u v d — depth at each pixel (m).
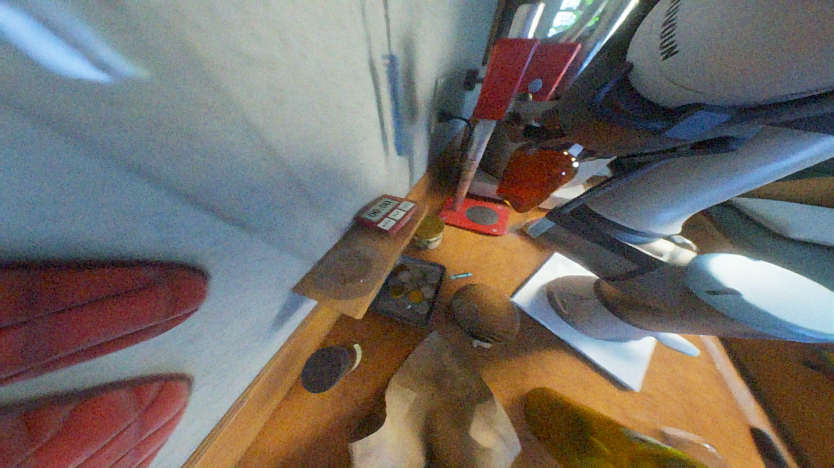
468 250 0.408
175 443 0.138
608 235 0.194
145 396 0.095
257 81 0.099
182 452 0.146
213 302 0.123
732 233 1.011
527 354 0.270
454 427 0.198
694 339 0.281
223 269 0.120
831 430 0.607
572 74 0.197
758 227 0.977
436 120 0.394
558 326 0.287
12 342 0.052
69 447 0.069
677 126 0.060
